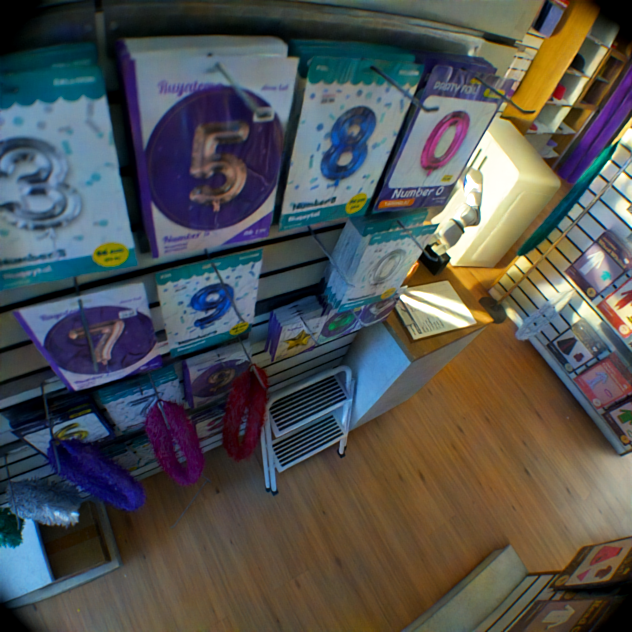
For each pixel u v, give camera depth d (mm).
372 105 480
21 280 430
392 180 636
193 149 404
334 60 402
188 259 674
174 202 450
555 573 1397
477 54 588
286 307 943
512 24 566
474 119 586
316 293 995
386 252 779
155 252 503
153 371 866
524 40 2578
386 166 621
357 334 1467
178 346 730
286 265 824
